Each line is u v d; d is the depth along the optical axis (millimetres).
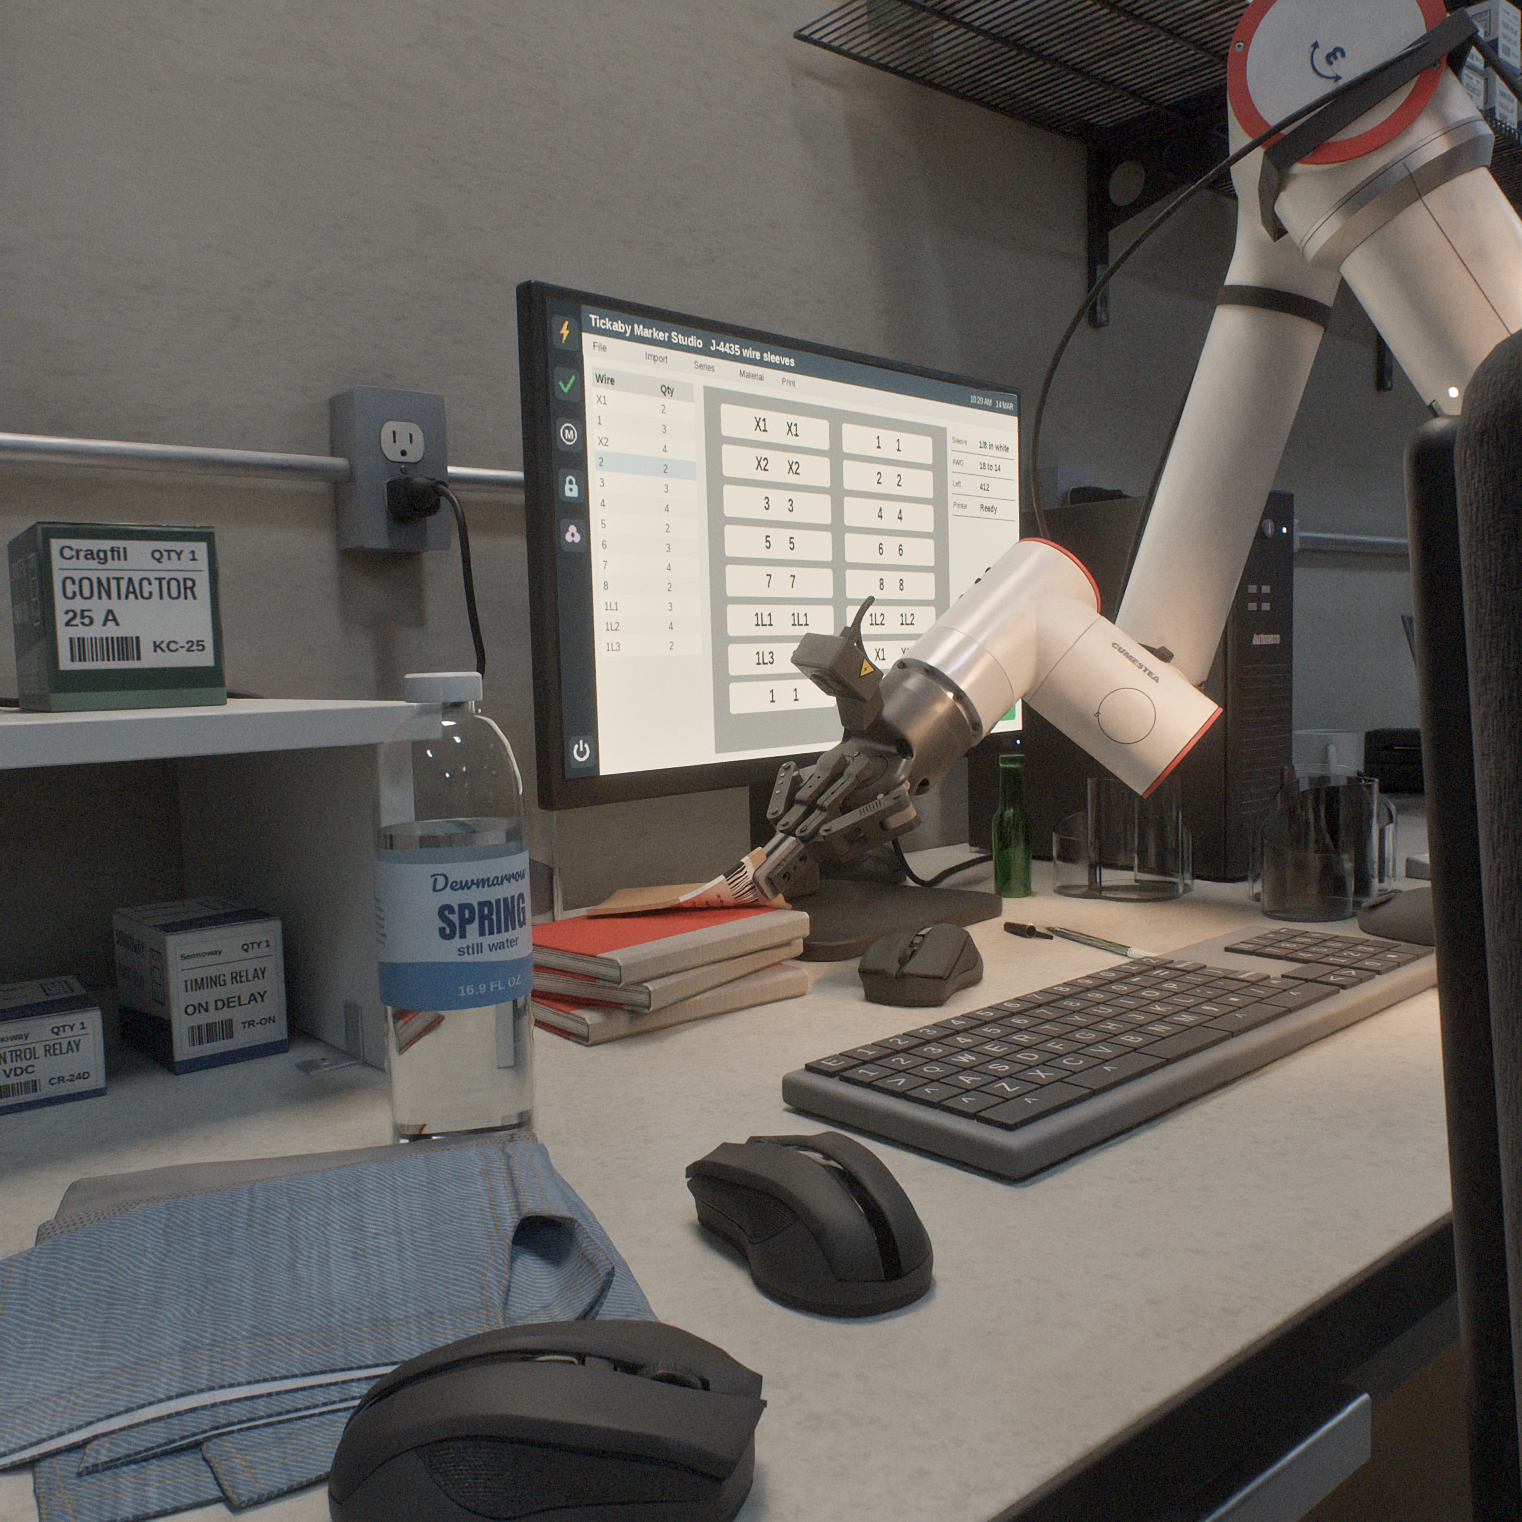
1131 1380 382
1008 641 894
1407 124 751
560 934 789
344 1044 729
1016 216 1470
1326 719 1968
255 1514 333
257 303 945
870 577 1052
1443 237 762
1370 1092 617
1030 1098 563
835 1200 434
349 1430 325
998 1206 503
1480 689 264
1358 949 815
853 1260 421
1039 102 1414
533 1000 770
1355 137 760
